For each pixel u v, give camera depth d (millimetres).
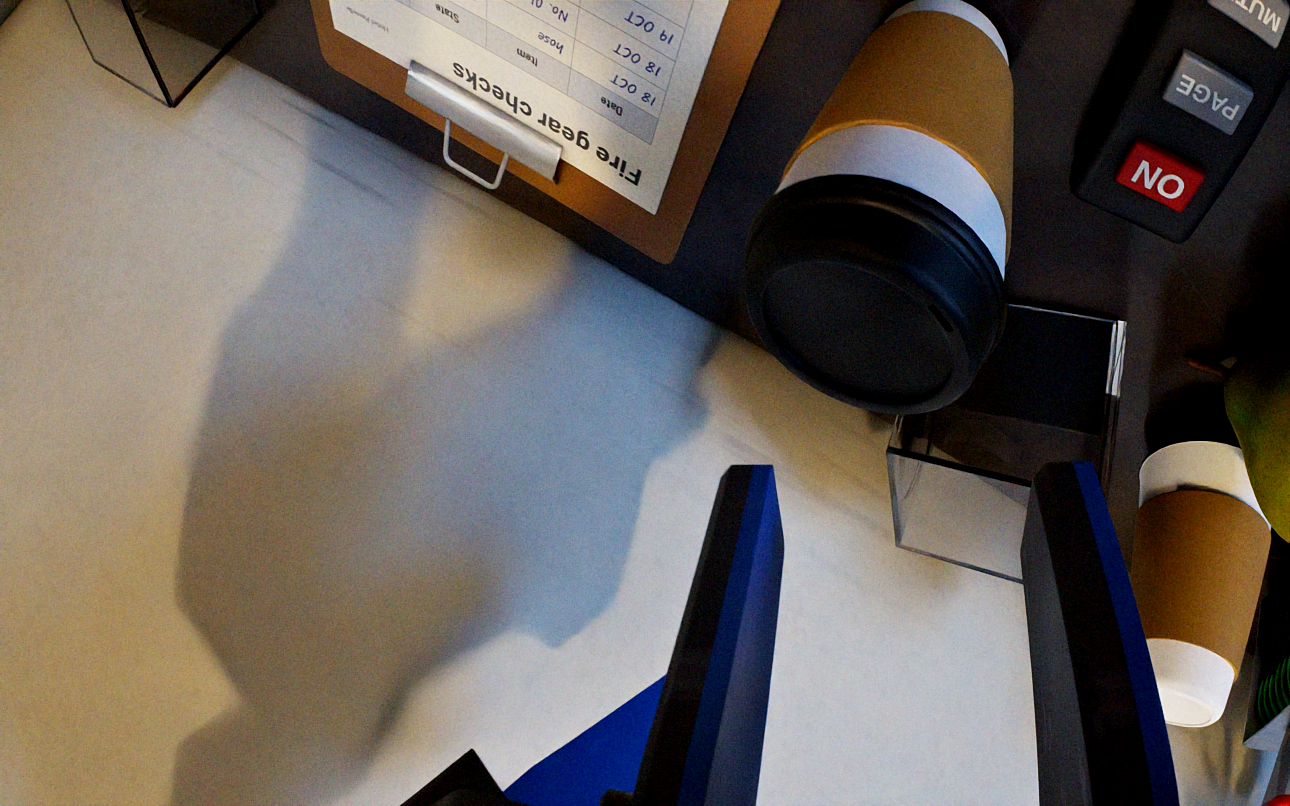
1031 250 239
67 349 330
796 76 236
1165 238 187
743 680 88
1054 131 200
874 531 356
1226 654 205
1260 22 121
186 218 369
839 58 222
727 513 104
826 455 368
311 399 341
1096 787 59
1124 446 288
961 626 343
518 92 306
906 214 134
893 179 138
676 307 389
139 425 322
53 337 331
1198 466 237
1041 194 220
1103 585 76
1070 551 82
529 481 342
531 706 303
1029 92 195
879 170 140
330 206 384
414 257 379
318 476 328
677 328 384
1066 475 92
